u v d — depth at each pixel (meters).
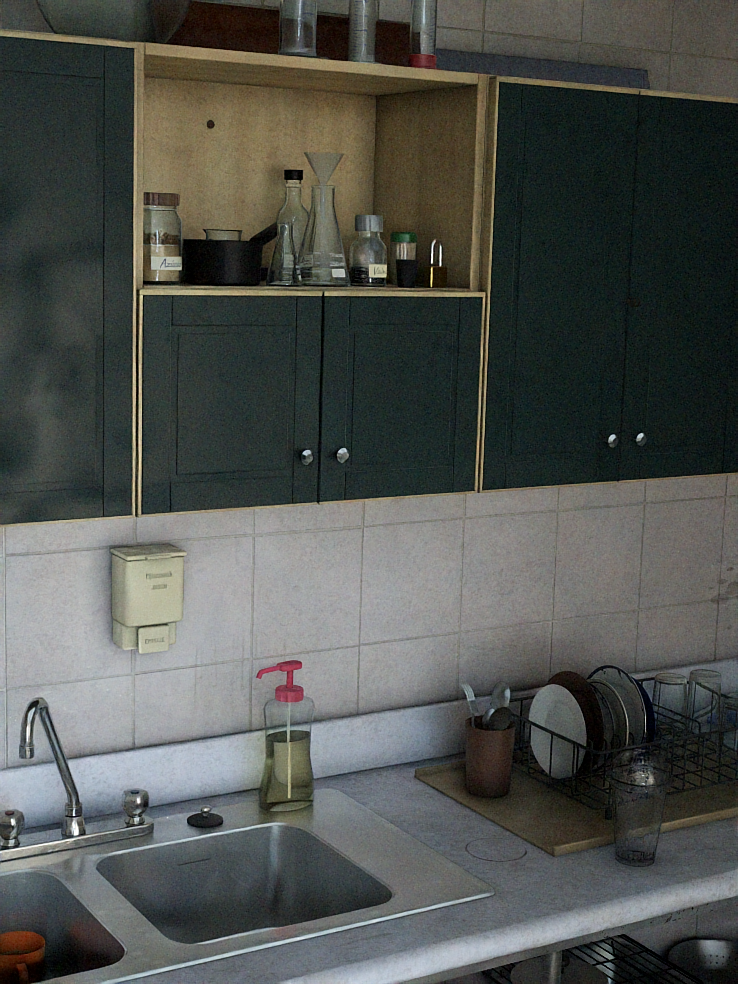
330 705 2.748
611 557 3.028
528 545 2.919
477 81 2.351
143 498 2.153
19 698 2.448
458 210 2.416
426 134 2.479
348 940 2.116
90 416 2.095
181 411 2.162
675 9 2.903
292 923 2.519
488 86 2.362
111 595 2.490
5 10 2.275
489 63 2.684
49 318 2.046
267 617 2.655
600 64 2.835
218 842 2.468
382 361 2.316
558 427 2.504
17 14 2.284
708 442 2.675
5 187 1.990
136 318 2.117
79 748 2.515
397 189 2.561
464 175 2.397
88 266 2.062
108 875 2.372
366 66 2.251
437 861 2.382
